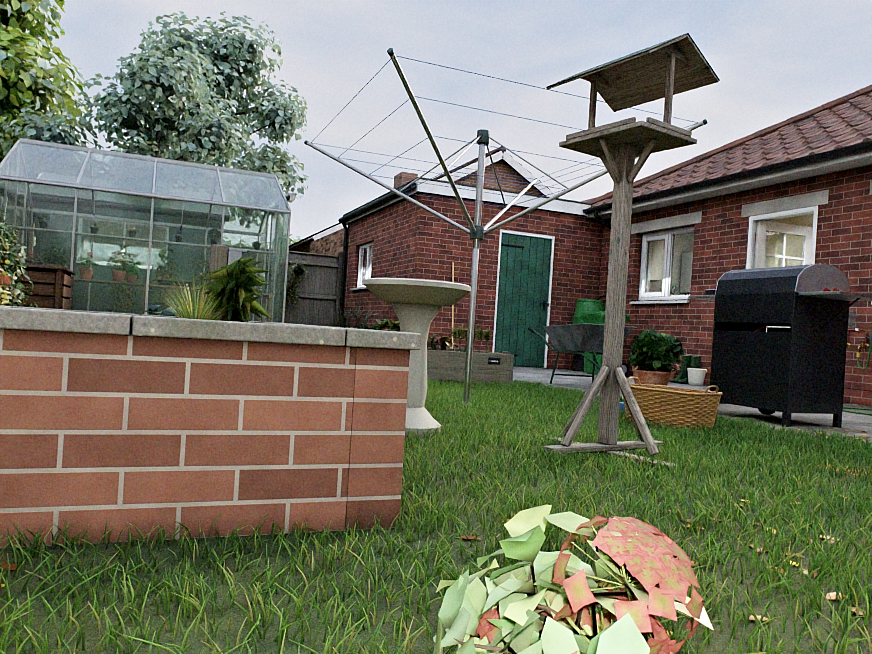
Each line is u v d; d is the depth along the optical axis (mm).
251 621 1011
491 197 10317
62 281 6244
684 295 9532
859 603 1329
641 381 5608
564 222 10875
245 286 2776
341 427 1582
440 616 456
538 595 424
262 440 1516
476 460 2505
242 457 1501
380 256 11574
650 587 391
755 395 4688
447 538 1579
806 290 4482
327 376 1567
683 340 9320
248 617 1051
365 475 1606
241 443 1499
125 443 1412
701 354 9003
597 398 5457
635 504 1868
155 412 1432
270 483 1525
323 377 1564
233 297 2739
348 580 1249
